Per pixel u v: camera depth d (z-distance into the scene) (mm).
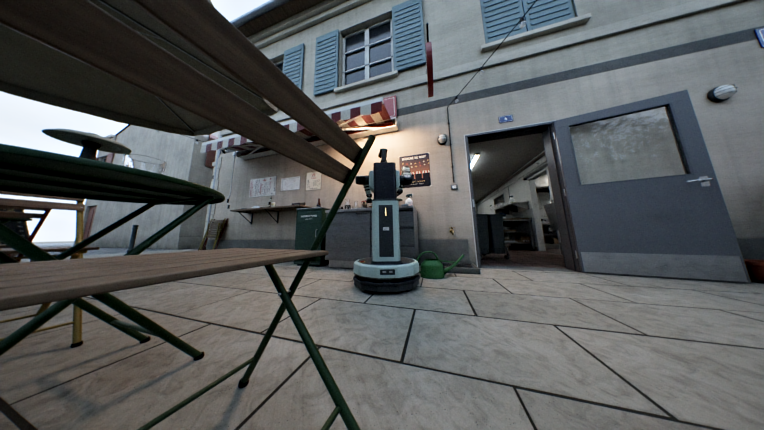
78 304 543
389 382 470
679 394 425
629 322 764
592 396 423
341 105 2941
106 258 303
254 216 3173
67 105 1510
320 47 3230
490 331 708
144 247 457
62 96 1488
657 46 1807
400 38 2726
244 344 643
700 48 1706
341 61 3171
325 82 3055
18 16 104
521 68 2172
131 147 7277
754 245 1426
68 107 1511
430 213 2248
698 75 1683
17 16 104
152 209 6116
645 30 1856
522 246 4435
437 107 2427
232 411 398
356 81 3077
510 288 1250
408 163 2434
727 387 443
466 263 1991
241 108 206
